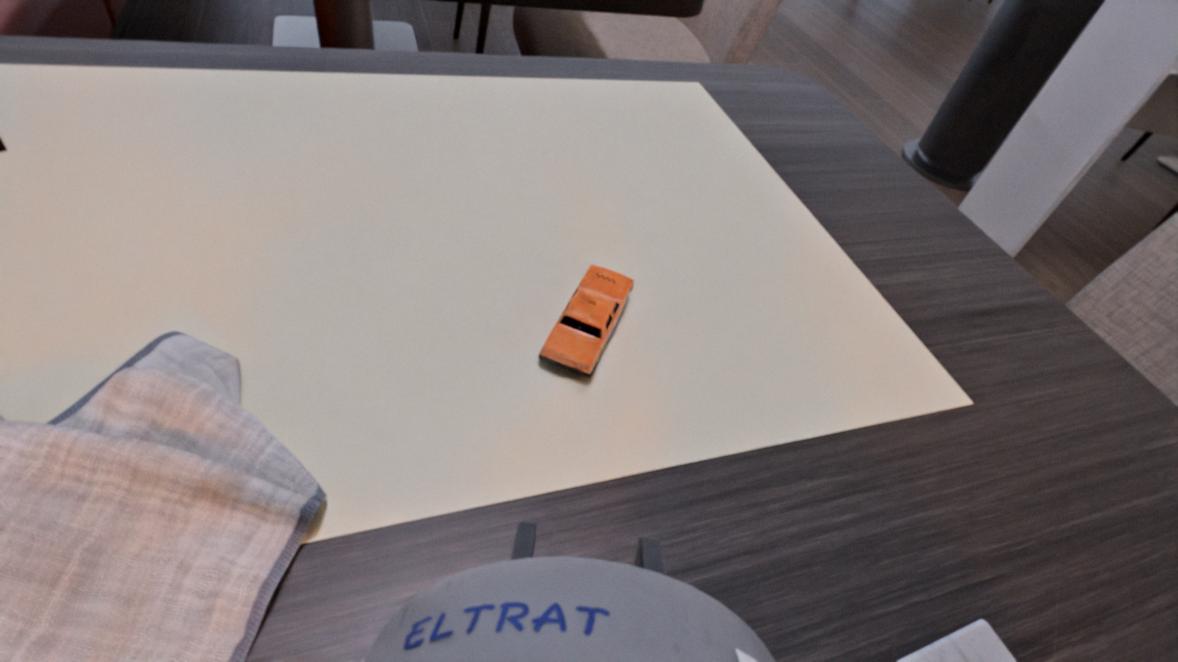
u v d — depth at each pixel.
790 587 0.250
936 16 3.685
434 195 0.388
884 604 0.252
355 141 0.414
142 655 0.195
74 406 0.248
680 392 0.311
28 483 0.198
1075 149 1.459
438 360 0.298
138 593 0.202
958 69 3.076
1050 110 1.560
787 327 0.360
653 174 0.451
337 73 0.472
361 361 0.290
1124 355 0.723
